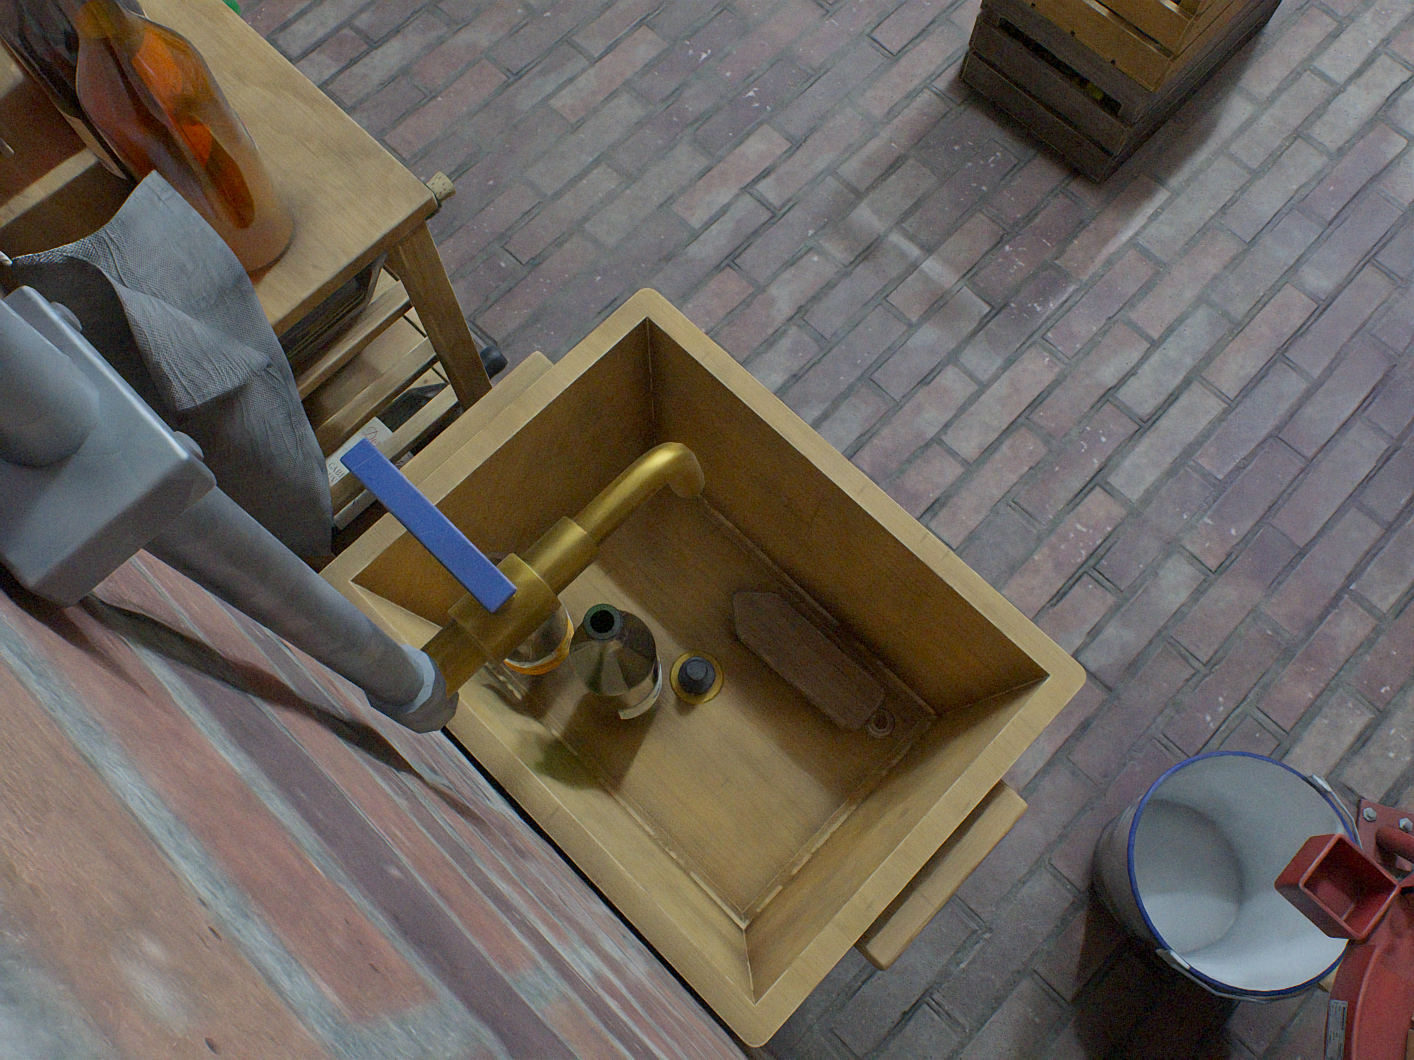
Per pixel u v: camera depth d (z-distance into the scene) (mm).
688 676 1115
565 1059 291
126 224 591
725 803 1114
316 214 838
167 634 315
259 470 741
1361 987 1157
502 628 513
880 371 1894
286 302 816
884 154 2026
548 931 487
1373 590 1780
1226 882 1630
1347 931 1202
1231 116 2054
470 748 916
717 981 862
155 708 239
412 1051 197
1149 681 1734
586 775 1087
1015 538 1805
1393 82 2078
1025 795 1681
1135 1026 1584
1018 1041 1577
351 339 979
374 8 2124
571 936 549
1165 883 1630
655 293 1045
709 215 1986
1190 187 2007
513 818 810
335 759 374
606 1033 391
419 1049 201
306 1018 172
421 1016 220
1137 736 1708
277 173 849
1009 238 1974
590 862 889
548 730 1125
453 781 664
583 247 1966
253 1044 142
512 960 353
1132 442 1856
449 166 2016
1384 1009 1195
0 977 110
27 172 849
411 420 1184
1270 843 1561
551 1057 278
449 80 2073
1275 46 2102
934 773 979
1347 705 1723
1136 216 1988
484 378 1133
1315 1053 1573
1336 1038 1165
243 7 2124
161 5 897
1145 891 1626
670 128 2042
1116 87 1819
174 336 615
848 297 1937
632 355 1063
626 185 2006
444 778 645
